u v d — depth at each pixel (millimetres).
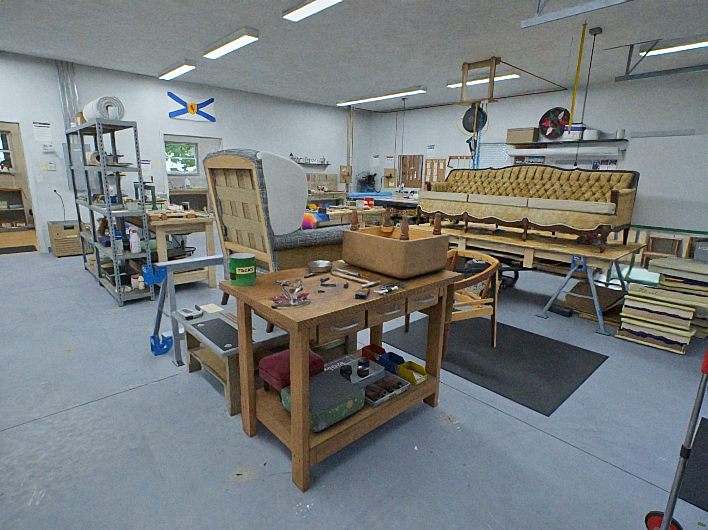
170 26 4473
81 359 2913
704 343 3445
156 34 4755
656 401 2534
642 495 1783
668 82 6009
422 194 5097
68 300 4173
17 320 3612
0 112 5720
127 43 5131
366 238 2168
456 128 8786
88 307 3981
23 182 8601
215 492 1745
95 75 6391
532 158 7645
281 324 1756
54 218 6377
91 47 5343
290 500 1712
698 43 4400
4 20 4416
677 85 5938
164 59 5850
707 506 1725
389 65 5894
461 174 5339
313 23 4280
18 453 1956
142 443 2044
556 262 4006
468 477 1864
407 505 1700
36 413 2272
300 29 4471
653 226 4288
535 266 4010
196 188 10495
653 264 3698
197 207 11273
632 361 3077
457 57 5414
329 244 2517
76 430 2134
